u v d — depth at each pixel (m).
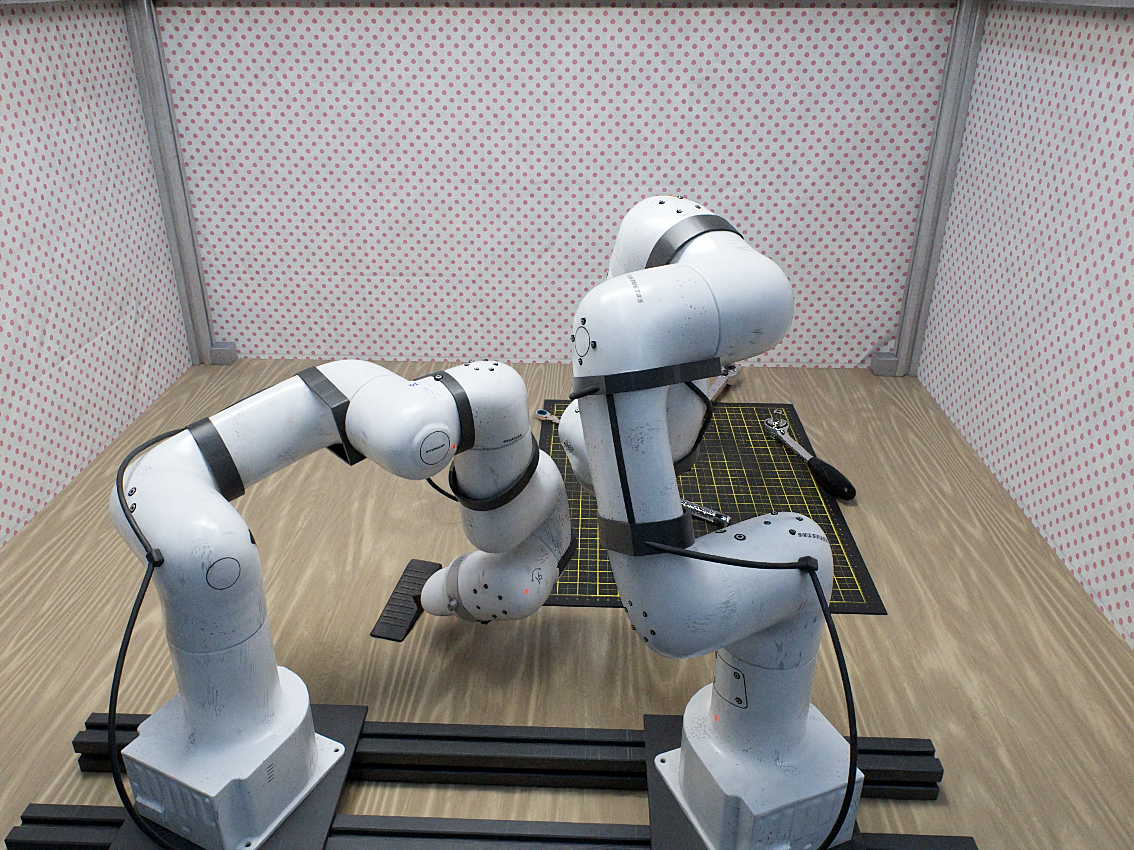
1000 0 1.414
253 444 0.815
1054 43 1.244
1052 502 1.226
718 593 0.620
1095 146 1.137
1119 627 1.067
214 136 1.639
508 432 0.841
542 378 1.741
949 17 1.503
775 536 0.662
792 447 1.450
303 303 1.775
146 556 0.676
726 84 1.564
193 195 1.689
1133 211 1.055
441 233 1.701
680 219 0.680
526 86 1.579
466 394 0.801
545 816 0.834
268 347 1.820
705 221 0.674
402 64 1.571
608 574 1.167
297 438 0.841
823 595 0.640
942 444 1.497
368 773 0.865
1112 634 1.065
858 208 1.648
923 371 1.712
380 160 1.646
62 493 1.355
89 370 1.432
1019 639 1.057
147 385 1.621
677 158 1.622
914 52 1.529
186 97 1.611
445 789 0.862
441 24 1.540
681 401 0.755
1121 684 0.990
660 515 0.598
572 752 0.851
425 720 0.942
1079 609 1.107
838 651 0.626
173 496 0.710
